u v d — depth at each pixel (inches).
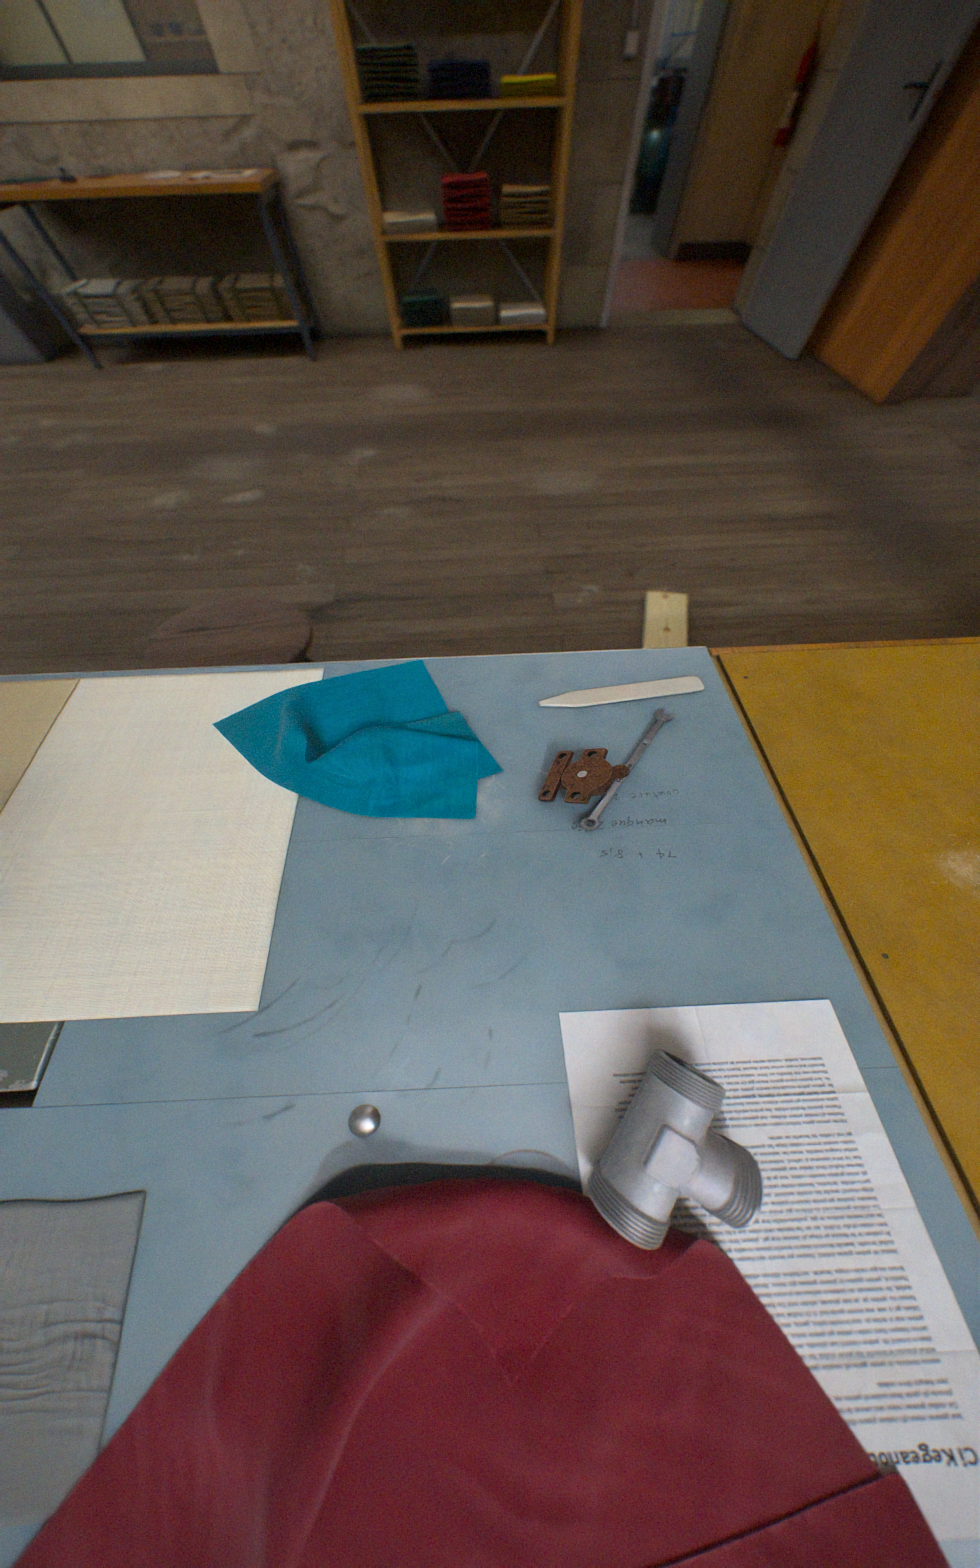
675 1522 6.06
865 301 96.39
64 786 12.59
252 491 80.87
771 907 10.48
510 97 85.38
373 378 109.07
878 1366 6.78
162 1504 6.23
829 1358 6.83
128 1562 6.00
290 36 82.52
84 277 112.18
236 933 10.36
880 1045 8.99
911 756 12.65
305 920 10.52
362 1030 9.30
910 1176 7.94
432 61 79.87
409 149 95.40
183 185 86.91
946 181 78.96
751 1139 8.23
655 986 9.64
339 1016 9.44
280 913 10.62
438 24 82.01
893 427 89.85
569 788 11.17
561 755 12.33
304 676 14.69
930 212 81.98
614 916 10.44
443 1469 6.33
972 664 14.48
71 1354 6.99
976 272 75.49
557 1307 7.10
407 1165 8.14
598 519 73.88
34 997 9.71
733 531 71.31
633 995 9.55
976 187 74.51
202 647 30.01
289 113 90.46
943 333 83.41
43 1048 9.23
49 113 89.18
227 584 66.35
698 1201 7.05
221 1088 8.81
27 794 12.47
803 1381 6.69
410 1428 6.54
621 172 99.61
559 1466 6.16
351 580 66.32
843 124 89.20
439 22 81.83
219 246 108.00
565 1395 6.51
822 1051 8.93
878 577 64.43
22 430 96.69
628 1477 6.25
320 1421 6.14
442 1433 6.50
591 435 90.40
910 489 77.11
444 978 9.80
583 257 112.59
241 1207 7.88
